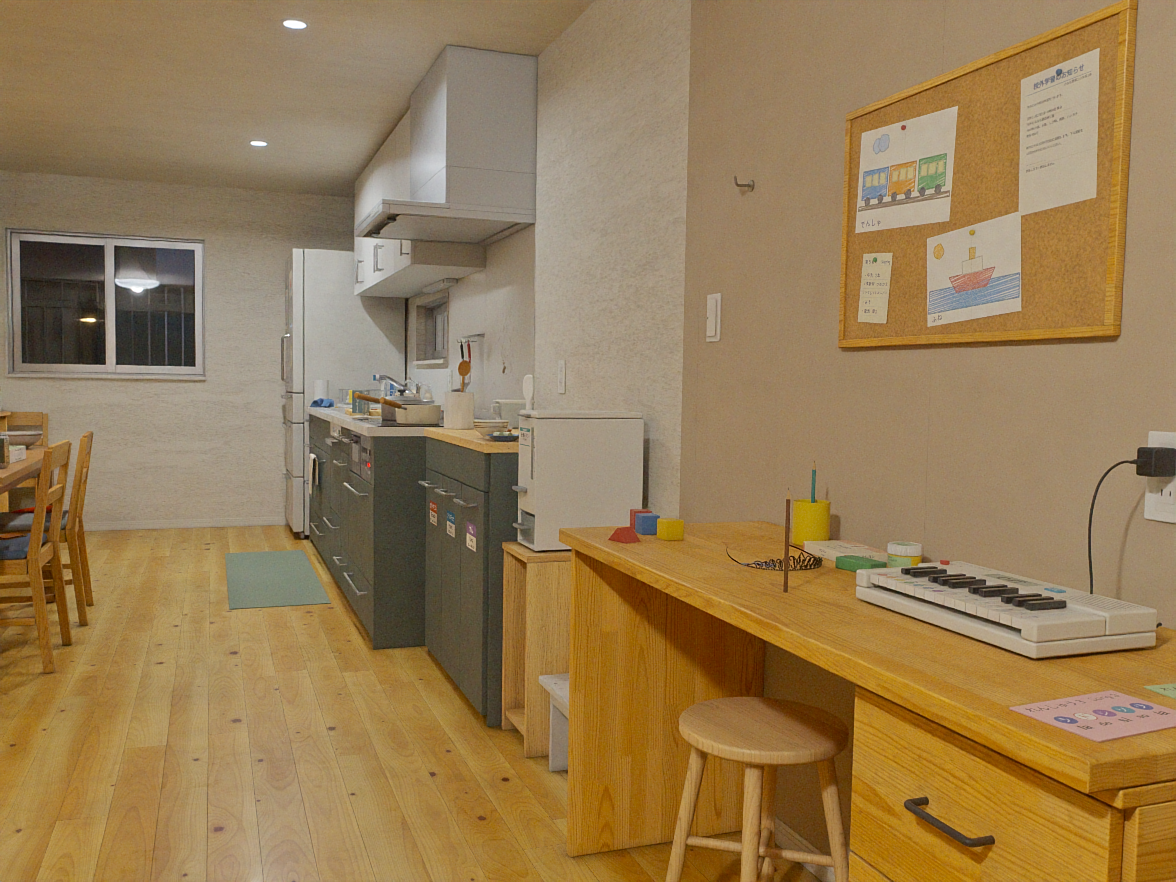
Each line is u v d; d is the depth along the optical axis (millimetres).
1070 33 1480
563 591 2780
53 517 3796
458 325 5205
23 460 3815
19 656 3681
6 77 4333
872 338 1922
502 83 3885
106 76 4293
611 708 2211
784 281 2248
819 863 1793
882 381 1922
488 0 3358
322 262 6344
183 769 2654
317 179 6452
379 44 3820
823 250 2104
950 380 1745
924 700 1053
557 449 2788
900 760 1155
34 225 6410
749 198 2392
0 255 6356
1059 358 1520
